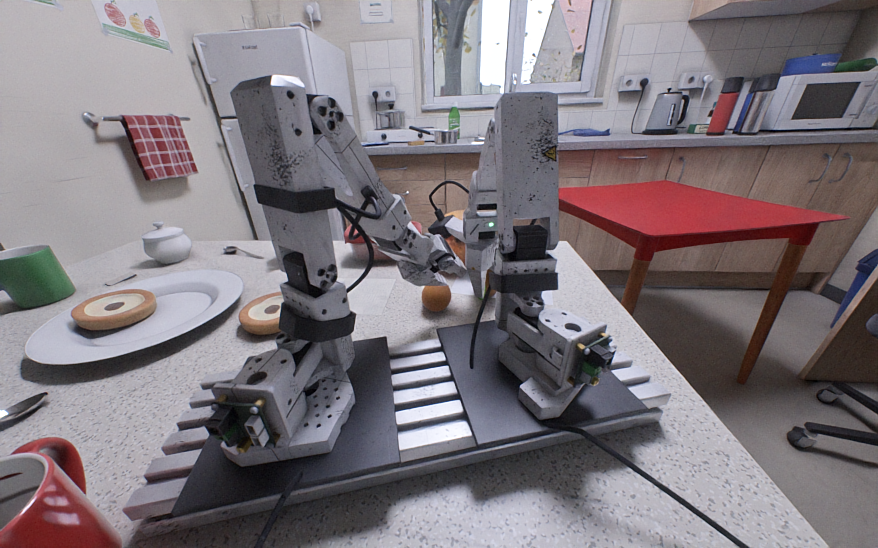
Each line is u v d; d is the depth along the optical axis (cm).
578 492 25.2
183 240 71.4
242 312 46.5
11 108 90.3
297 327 24.2
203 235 158.3
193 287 57.6
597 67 196.9
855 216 164.3
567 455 27.9
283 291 25.9
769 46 178.4
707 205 113.5
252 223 195.4
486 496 25.1
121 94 119.4
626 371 31.4
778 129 164.8
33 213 95.3
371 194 24.5
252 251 76.5
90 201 109.9
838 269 177.5
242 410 19.5
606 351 22.7
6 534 15.8
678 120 182.5
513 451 27.8
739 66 183.8
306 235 21.5
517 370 30.1
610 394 28.2
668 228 91.7
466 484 26.0
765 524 22.8
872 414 113.0
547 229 28.7
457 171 172.2
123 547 22.8
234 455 22.7
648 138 159.3
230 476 22.6
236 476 22.6
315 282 23.1
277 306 48.4
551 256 29.4
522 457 27.9
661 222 97.3
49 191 98.9
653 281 199.1
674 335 156.6
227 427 18.9
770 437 106.4
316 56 156.9
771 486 25.1
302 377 24.4
